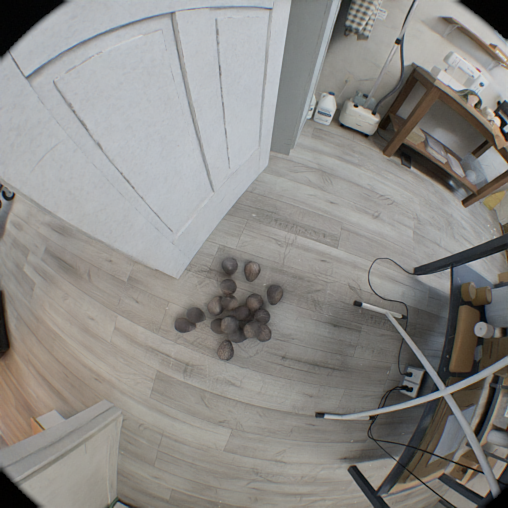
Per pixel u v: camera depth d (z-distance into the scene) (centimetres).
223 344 73.7
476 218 117.3
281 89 65.1
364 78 96.6
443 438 35.6
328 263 91.4
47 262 79.9
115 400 64.2
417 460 35.6
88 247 85.3
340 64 92.0
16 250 78.6
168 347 75.8
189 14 11.2
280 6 18.1
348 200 103.1
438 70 42.8
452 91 42.9
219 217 89.1
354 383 75.7
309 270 89.8
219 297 80.0
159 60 17.2
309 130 120.2
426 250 98.8
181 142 39.0
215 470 57.3
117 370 69.5
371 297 88.1
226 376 74.3
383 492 31.3
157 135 31.2
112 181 28.9
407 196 110.0
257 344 79.3
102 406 57.1
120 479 44.0
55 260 81.0
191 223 68.2
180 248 70.9
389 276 91.9
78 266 81.8
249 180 94.9
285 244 92.6
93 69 10.0
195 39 17.5
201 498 47.9
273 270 88.8
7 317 62.8
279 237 93.4
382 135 130.4
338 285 88.7
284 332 81.4
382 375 76.9
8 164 7.8
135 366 71.4
